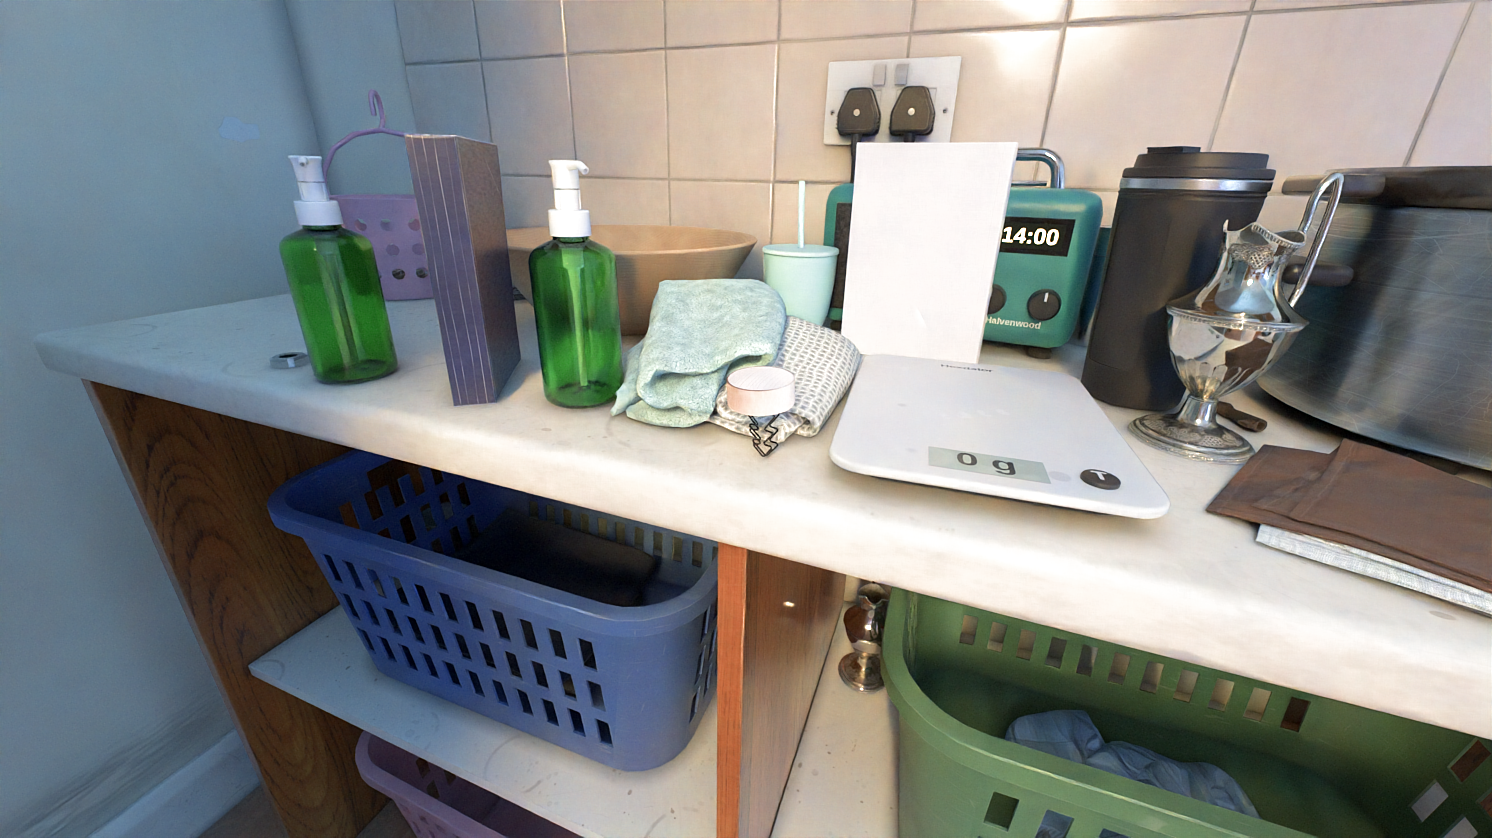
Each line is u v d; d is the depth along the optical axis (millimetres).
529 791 620
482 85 830
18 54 676
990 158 456
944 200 480
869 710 724
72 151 728
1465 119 490
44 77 697
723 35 686
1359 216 361
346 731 927
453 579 551
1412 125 503
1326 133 524
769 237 751
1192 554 263
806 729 697
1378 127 511
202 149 850
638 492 333
